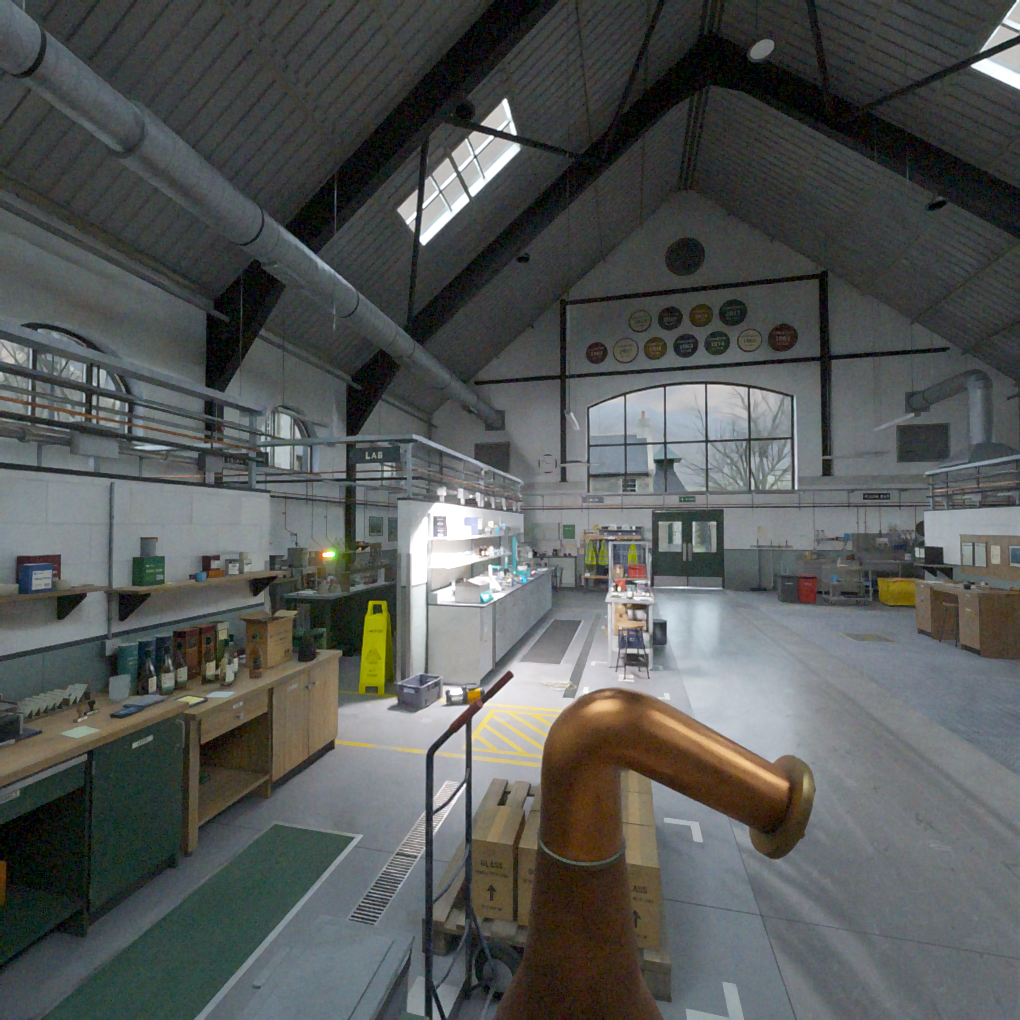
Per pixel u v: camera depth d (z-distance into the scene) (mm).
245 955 2072
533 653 7019
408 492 5472
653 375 14853
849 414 13595
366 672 5375
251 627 3561
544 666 6375
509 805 2934
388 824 2989
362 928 1466
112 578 2941
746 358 14252
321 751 3896
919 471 13171
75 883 2180
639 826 2199
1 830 2291
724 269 14455
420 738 4204
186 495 3460
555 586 13900
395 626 8577
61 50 3628
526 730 4369
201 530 3579
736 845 2791
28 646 2548
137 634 3111
